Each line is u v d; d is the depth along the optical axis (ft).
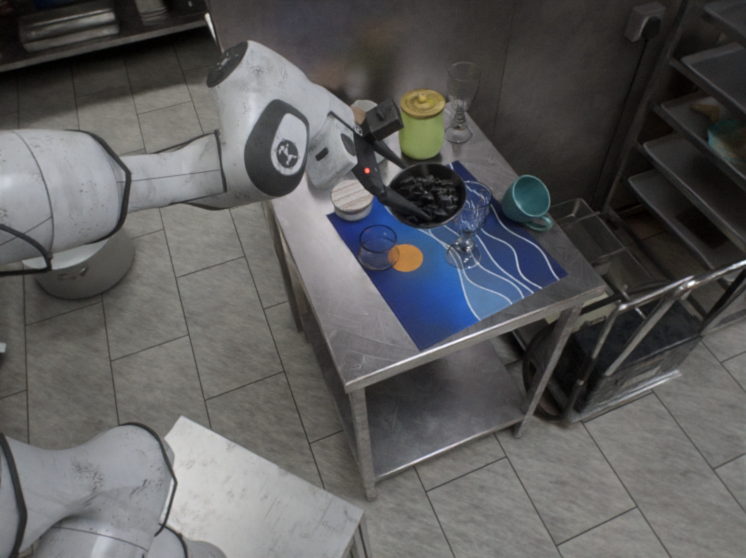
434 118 4.444
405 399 5.953
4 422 6.592
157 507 2.086
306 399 6.684
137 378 6.898
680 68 5.646
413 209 2.791
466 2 4.588
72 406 6.695
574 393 5.725
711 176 6.284
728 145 5.696
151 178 2.132
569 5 5.015
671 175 6.220
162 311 7.484
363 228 4.339
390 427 5.772
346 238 4.282
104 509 1.907
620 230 8.157
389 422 5.804
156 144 9.528
